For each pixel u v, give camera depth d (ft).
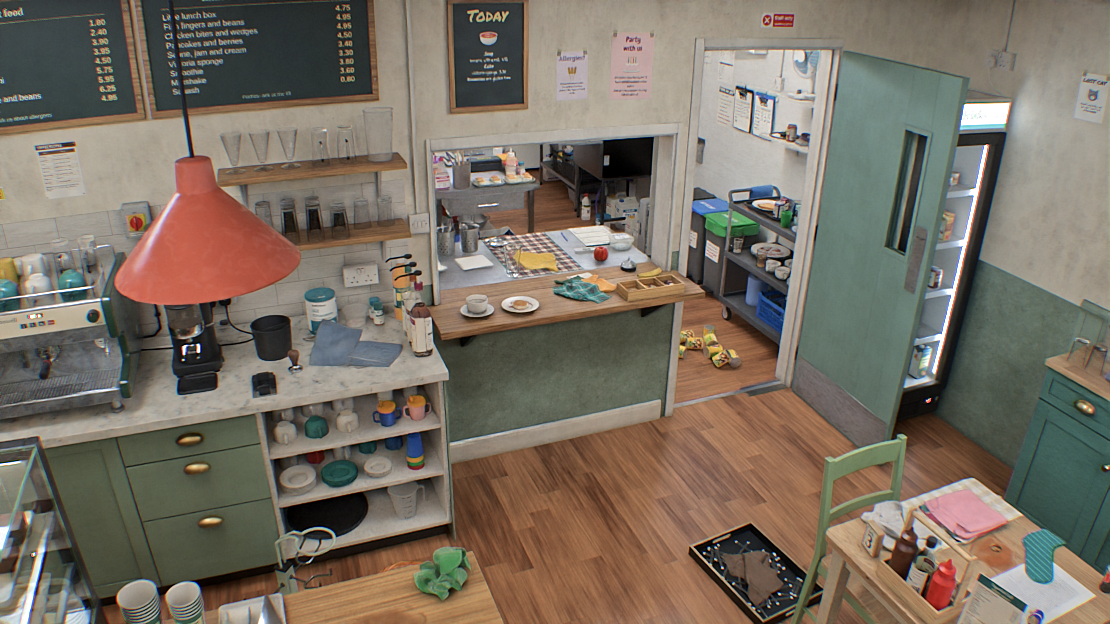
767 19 11.782
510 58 10.505
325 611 6.068
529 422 13.157
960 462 12.978
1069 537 10.284
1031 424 10.723
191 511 9.331
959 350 13.605
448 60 10.203
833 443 13.520
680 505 11.967
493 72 10.496
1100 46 10.184
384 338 10.557
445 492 10.801
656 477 12.607
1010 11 11.451
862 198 12.468
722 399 14.835
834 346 13.667
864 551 7.599
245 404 8.951
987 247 12.714
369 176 10.454
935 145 10.807
